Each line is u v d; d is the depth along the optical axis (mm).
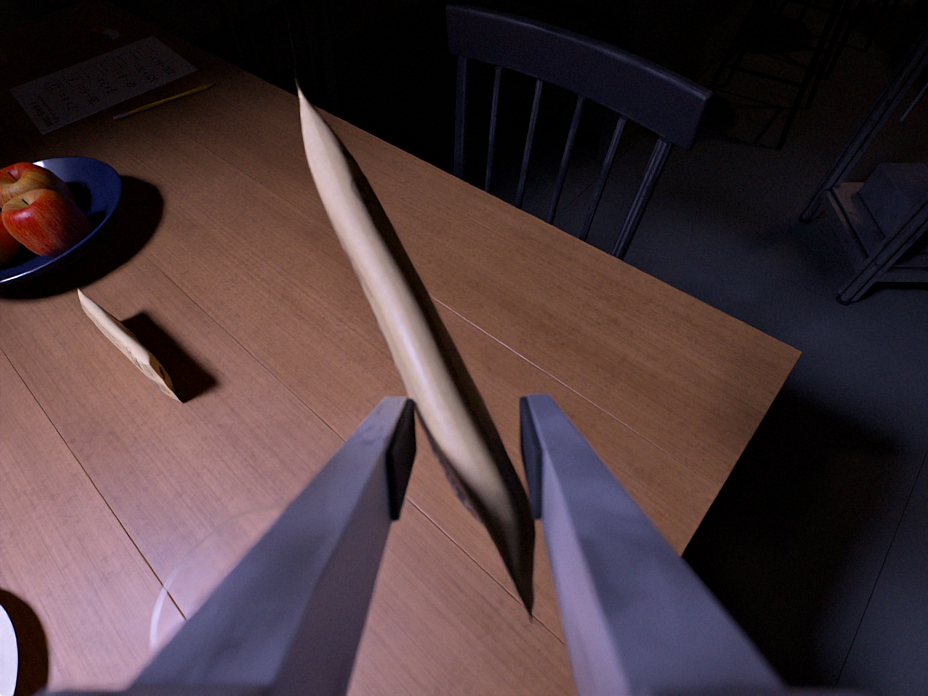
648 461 418
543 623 355
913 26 2101
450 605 365
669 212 1675
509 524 100
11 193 576
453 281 550
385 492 97
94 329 542
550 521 88
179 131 765
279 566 60
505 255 568
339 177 136
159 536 407
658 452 422
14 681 338
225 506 418
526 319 513
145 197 673
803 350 1333
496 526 100
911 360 1295
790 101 2007
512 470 114
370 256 125
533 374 474
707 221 1639
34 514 425
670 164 1823
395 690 337
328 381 484
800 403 1245
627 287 529
